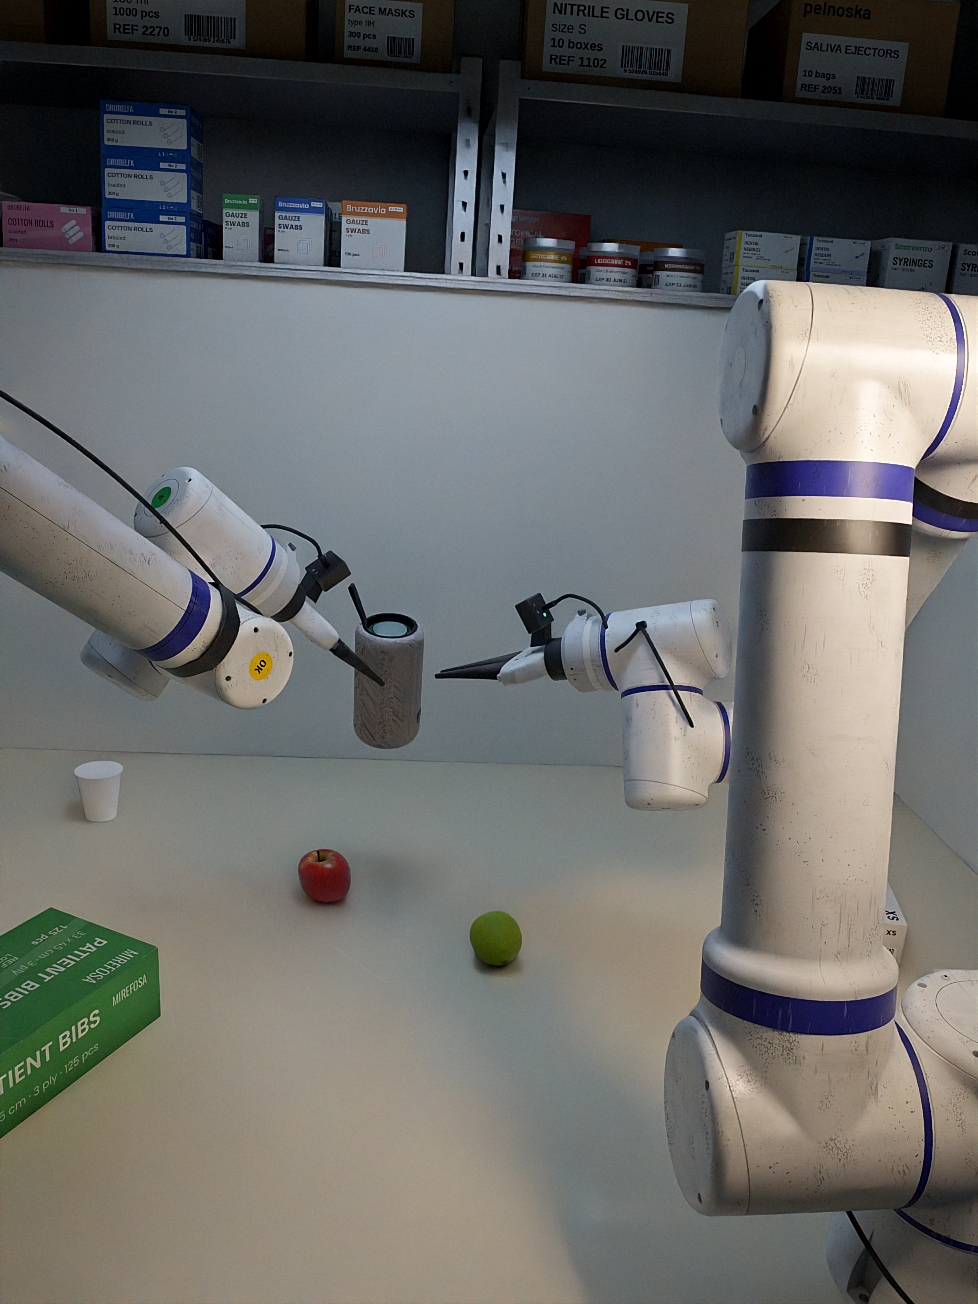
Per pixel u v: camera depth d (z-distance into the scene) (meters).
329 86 1.812
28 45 1.735
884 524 0.814
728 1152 0.825
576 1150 1.121
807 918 0.834
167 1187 1.037
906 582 0.845
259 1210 1.018
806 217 2.345
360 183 2.264
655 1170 1.100
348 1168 1.077
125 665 1.191
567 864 1.718
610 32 1.851
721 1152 0.827
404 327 1.842
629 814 1.909
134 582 1.003
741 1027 0.851
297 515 1.923
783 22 1.908
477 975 1.412
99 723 2.010
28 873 1.583
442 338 1.852
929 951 1.533
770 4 2.215
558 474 1.936
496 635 2.016
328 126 2.227
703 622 1.285
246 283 1.802
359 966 1.414
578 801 1.948
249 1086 1.182
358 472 1.909
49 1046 1.122
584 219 2.147
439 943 1.479
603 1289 0.957
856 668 0.819
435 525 1.947
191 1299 0.920
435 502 1.935
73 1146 1.079
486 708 2.058
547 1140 1.132
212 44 1.820
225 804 1.845
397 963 1.427
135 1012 1.242
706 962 0.893
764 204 2.331
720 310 1.872
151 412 1.852
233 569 1.263
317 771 2.001
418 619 1.996
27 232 1.845
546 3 1.833
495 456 1.918
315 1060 1.231
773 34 1.966
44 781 1.884
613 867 1.718
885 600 0.822
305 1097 1.171
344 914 1.534
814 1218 1.050
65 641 1.959
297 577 1.337
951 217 2.365
